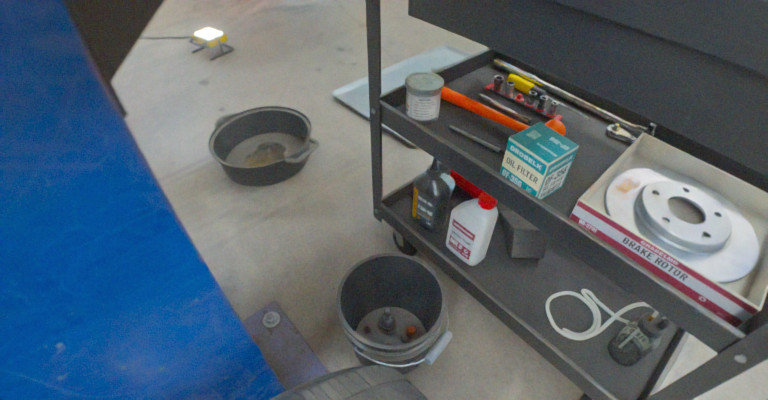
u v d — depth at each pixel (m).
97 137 0.260
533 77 0.984
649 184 0.673
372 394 0.417
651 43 0.399
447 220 1.111
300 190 1.412
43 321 0.304
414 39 2.366
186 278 0.391
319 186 1.427
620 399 0.753
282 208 1.348
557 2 0.446
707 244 0.575
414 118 0.858
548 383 0.921
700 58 0.370
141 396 0.442
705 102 0.385
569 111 0.910
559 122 0.798
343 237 1.257
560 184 0.707
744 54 0.329
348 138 1.634
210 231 1.273
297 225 1.293
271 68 2.100
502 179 0.672
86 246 0.297
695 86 0.386
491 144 0.815
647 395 0.719
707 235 0.594
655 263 0.566
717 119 0.383
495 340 1.006
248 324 1.021
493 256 1.020
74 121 0.244
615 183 0.704
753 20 0.312
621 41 0.423
